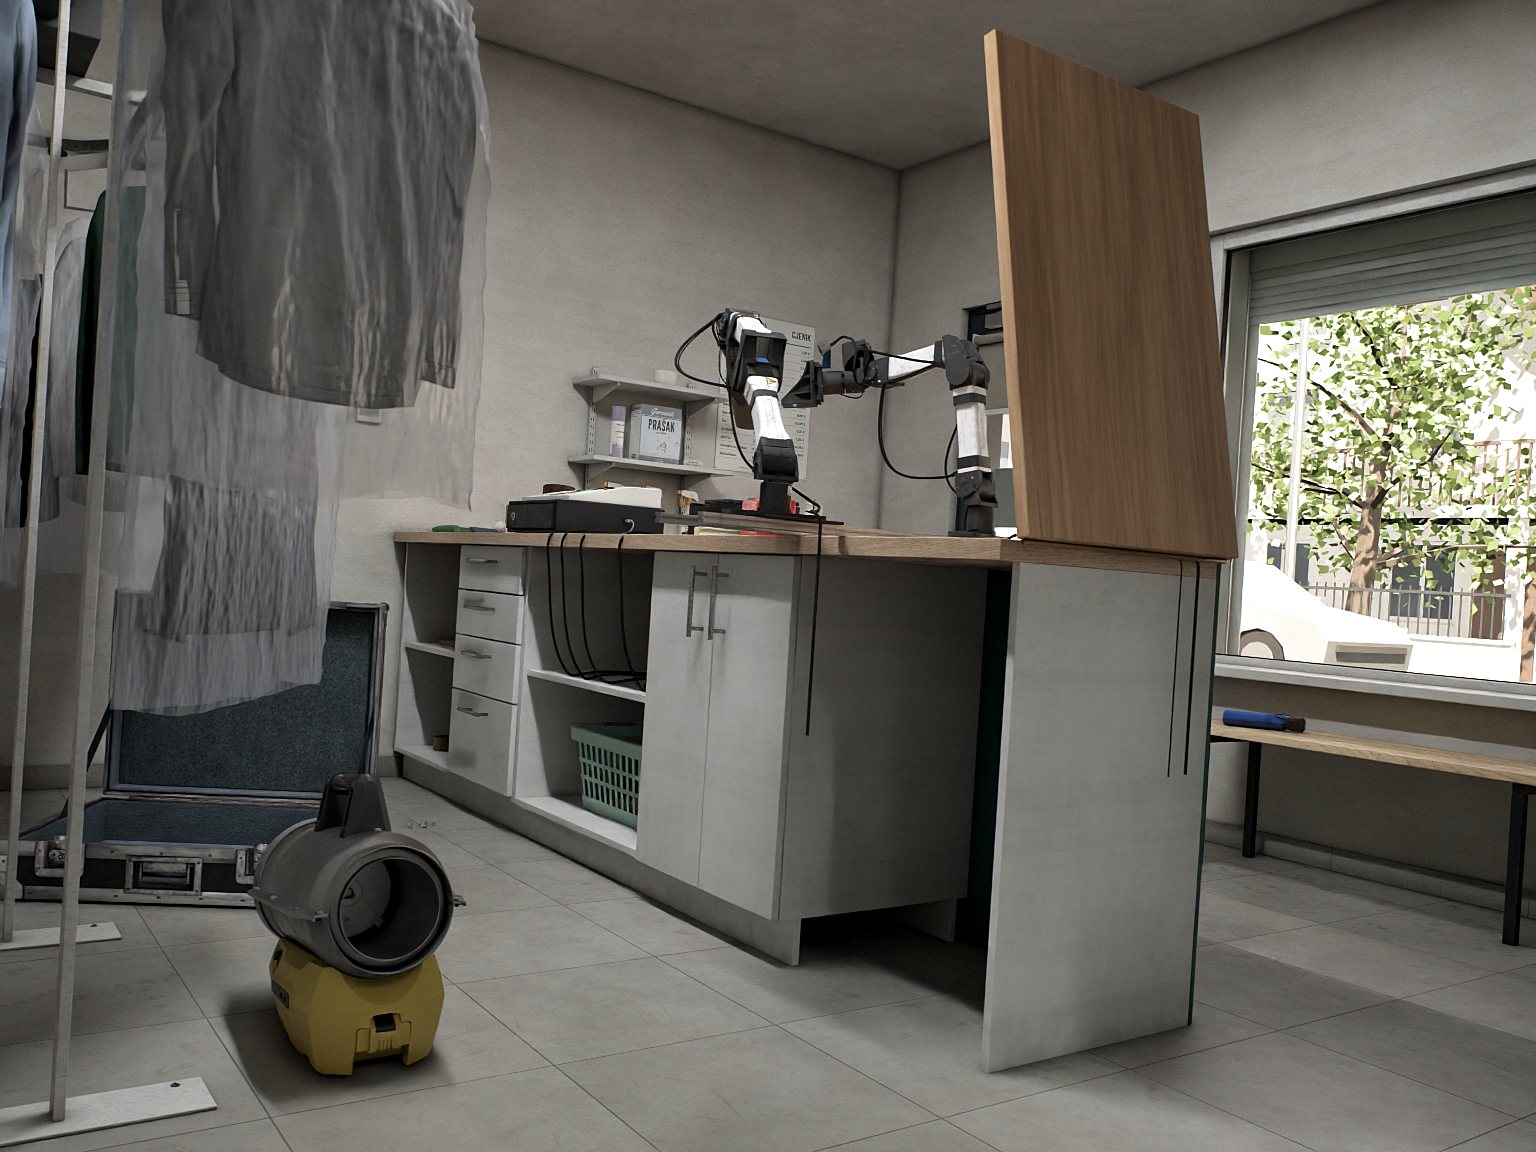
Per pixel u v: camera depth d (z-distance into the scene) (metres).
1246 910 3.465
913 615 2.862
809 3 4.357
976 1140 1.895
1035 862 2.212
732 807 2.811
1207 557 2.405
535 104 4.967
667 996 2.455
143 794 3.366
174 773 3.417
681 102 5.342
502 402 4.936
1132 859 2.362
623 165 5.198
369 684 3.469
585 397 5.140
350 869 1.960
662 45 4.779
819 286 5.797
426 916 2.092
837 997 2.514
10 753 4.030
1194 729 2.454
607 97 5.144
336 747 3.461
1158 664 2.384
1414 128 3.985
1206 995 2.679
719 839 2.847
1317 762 4.145
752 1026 2.320
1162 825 2.409
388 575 4.705
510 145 4.914
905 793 2.869
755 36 4.648
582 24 4.640
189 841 3.357
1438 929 3.387
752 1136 1.861
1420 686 3.793
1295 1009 2.622
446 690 4.820
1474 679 3.821
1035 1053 2.231
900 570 2.834
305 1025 1.968
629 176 5.216
